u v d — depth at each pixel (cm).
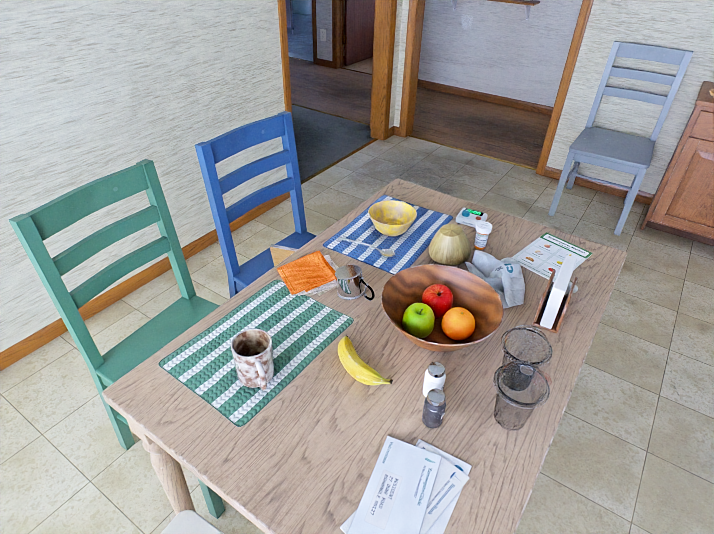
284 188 184.9
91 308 221.4
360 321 116.3
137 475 162.1
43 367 198.5
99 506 153.6
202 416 94.2
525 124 429.6
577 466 167.5
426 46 487.6
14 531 147.1
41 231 118.9
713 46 259.9
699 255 271.2
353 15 544.8
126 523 149.6
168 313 160.0
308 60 589.7
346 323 115.4
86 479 160.7
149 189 142.8
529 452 89.2
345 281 118.4
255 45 247.3
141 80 202.9
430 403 89.2
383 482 83.0
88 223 206.4
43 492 156.9
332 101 470.1
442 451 88.7
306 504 80.8
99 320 221.1
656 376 200.4
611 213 306.9
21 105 169.3
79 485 159.0
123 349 146.9
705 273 257.9
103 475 161.9
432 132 410.7
